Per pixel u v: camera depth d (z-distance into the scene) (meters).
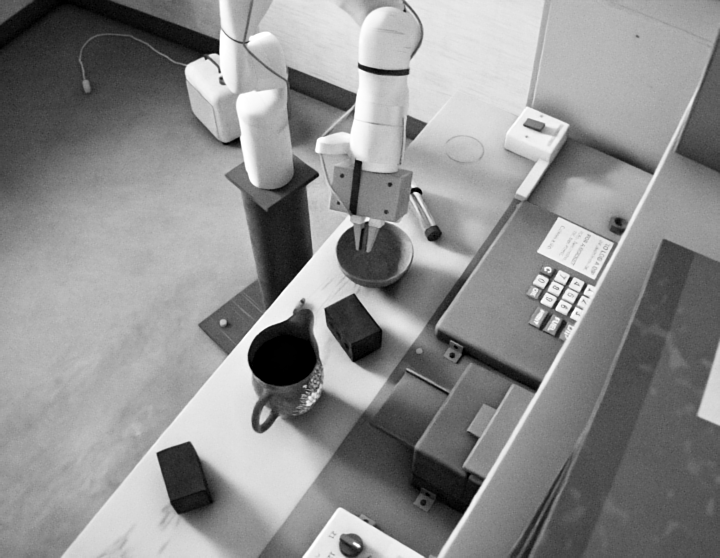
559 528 0.337
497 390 0.954
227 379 1.111
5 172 2.398
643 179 1.341
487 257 1.192
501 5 1.880
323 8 2.239
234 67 1.269
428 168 1.355
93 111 2.562
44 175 2.384
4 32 2.792
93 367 1.964
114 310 2.071
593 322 0.474
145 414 1.885
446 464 0.898
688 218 0.524
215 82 2.291
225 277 2.133
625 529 0.335
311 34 2.351
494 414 0.924
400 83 0.982
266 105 1.377
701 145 0.543
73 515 1.722
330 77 2.450
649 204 0.532
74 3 2.961
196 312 2.065
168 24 2.716
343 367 1.122
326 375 1.115
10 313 2.066
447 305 1.181
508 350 1.093
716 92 0.504
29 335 2.023
